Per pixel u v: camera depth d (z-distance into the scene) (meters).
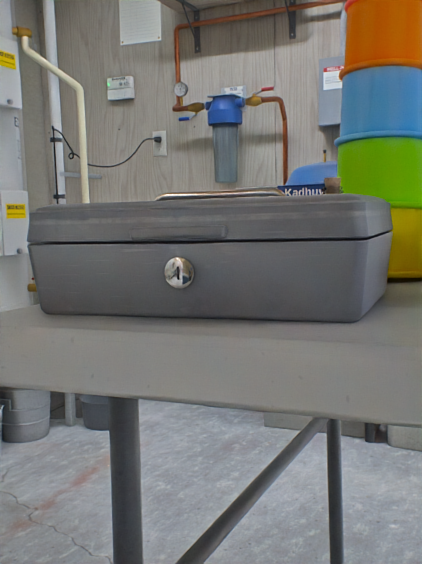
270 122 3.021
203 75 3.130
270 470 0.810
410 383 0.358
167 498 2.000
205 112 3.143
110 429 0.509
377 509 1.902
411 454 2.314
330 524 1.105
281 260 0.445
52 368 0.452
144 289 0.484
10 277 2.416
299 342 0.385
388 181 0.674
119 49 3.294
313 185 0.836
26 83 3.385
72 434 2.610
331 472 1.094
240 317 0.464
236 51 3.055
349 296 0.435
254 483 0.770
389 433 2.385
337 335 0.399
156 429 2.634
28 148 3.398
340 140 0.701
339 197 0.434
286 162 2.949
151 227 0.469
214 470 2.202
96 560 1.666
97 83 3.362
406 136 0.675
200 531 1.792
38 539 1.785
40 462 2.329
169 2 2.993
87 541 1.762
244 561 1.639
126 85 3.262
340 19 2.860
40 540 1.779
